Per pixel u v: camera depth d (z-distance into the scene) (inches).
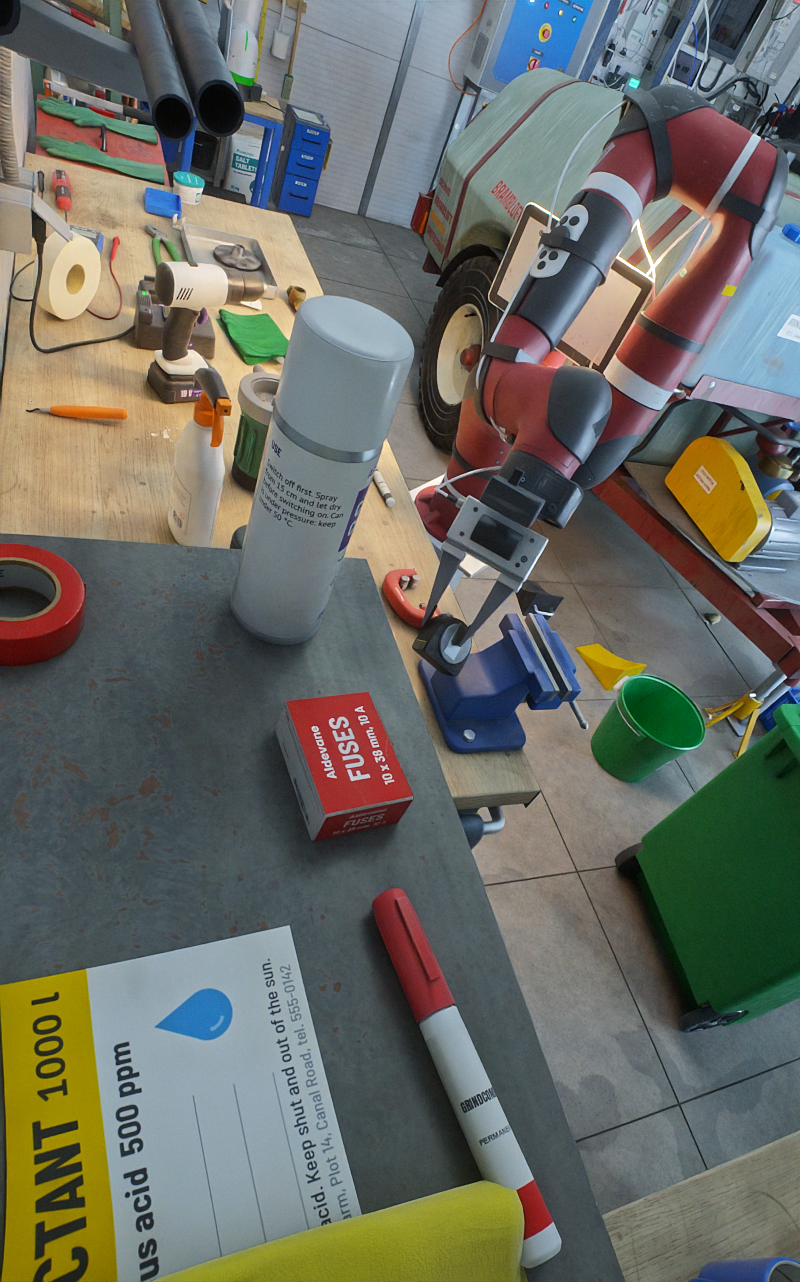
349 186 192.06
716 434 102.45
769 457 98.31
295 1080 10.21
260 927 11.47
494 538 35.01
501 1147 9.93
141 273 62.00
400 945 11.43
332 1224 8.75
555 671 39.06
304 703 13.40
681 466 98.87
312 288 71.39
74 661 13.49
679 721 92.94
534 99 113.50
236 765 13.19
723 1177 29.31
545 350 38.67
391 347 11.30
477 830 38.82
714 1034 73.76
